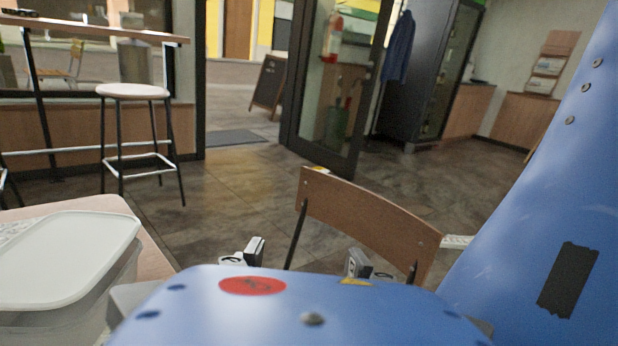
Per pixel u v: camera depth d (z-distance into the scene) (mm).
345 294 101
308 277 118
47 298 326
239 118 4330
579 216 170
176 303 85
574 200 173
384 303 98
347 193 816
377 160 3468
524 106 4562
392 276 159
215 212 2055
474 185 3156
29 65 1814
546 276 172
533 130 4537
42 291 333
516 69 4556
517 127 4676
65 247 398
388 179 2994
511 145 4773
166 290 94
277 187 2517
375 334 76
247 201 2245
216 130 3687
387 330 79
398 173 3181
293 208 2241
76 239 414
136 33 1830
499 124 4843
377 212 765
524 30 4401
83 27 1675
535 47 4347
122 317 105
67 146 2157
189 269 116
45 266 365
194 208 2066
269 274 116
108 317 118
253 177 2630
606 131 170
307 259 1740
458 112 4355
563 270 168
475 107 4614
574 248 167
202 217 1982
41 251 386
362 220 805
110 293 119
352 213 821
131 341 67
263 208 2185
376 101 3607
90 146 2150
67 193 2027
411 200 2630
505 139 4821
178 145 2635
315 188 872
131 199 2064
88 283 344
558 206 178
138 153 2464
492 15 4649
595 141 173
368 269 163
